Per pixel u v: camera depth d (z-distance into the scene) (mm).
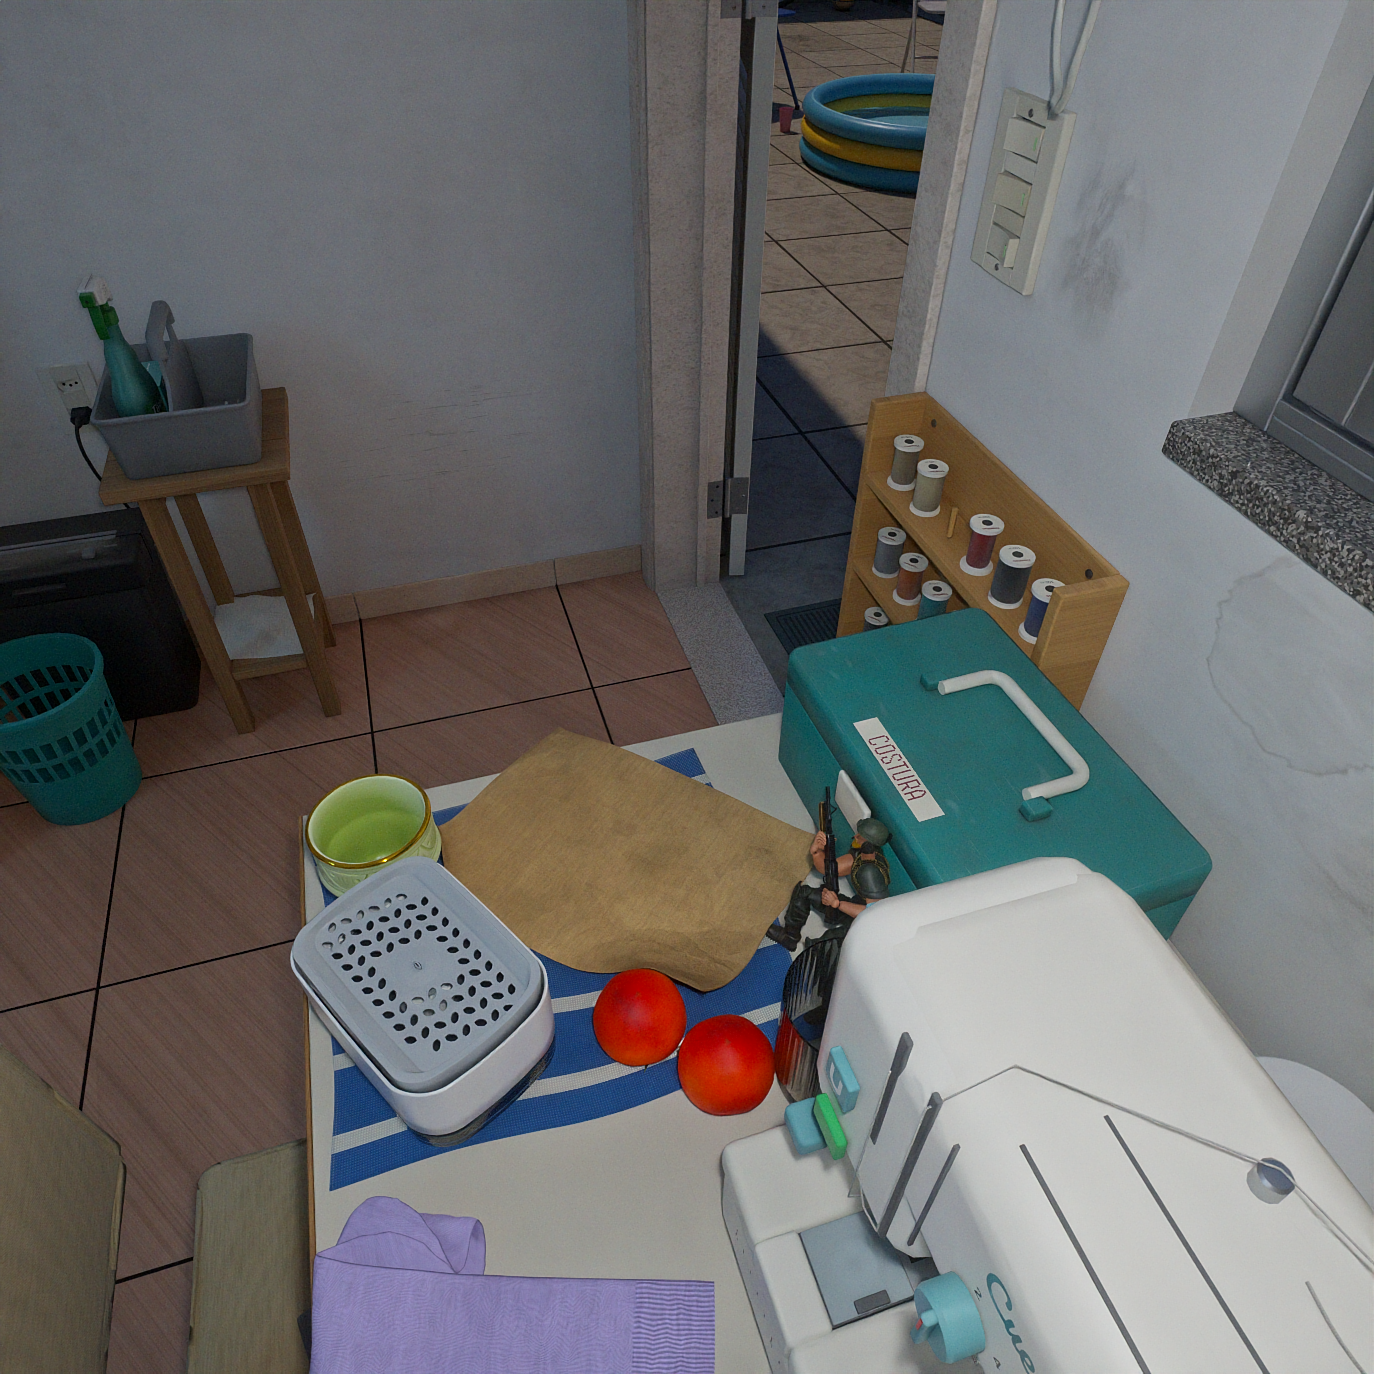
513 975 550
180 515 1844
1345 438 543
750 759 785
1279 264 551
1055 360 716
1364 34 475
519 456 1977
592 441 2005
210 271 1590
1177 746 673
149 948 1513
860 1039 345
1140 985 316
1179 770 676
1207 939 683
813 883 697
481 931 567
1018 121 685
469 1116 536
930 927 333
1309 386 562
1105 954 324
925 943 327
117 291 1569
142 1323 1146
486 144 1591
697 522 2089
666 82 1521
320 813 644
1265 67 509
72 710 1543
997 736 647
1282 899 610
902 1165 322
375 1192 541
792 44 6871
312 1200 538
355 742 1842
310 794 1746
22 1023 1419
